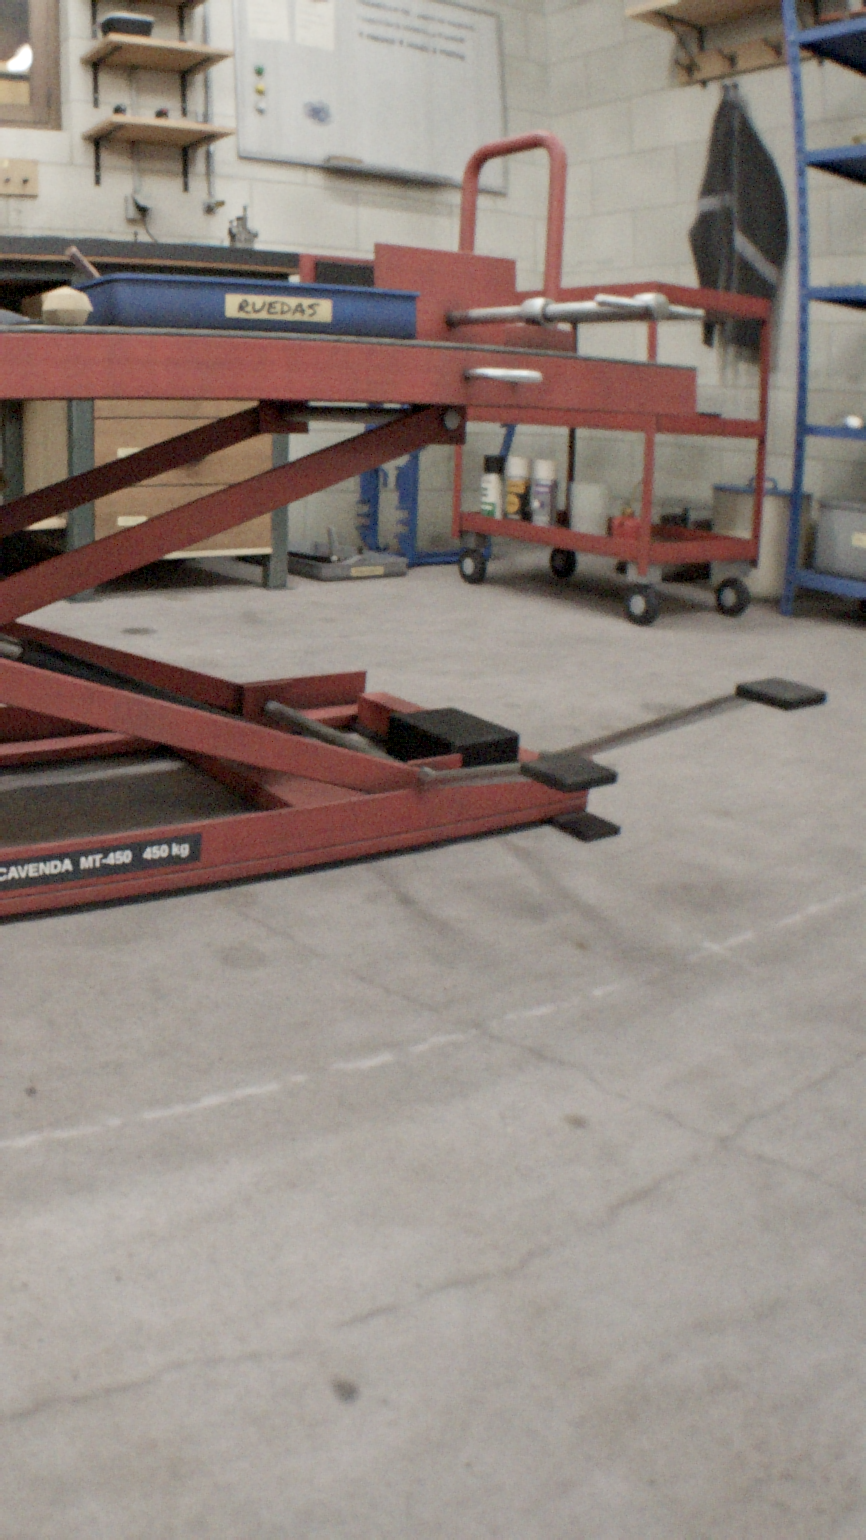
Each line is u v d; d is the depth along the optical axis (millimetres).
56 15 3130
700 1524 376
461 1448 453
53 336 915
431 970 949
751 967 891
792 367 2831
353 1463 454
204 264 2674
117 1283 598
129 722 1093
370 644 2280
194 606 2729
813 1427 412
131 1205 669
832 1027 775
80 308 949
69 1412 503
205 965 984
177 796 1422
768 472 2971
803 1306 496
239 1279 595
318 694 1706
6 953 1018
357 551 3376
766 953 912
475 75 3484
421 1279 579
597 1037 815
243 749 1138
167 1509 438
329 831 1160
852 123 2459
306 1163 700
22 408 3213
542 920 1028
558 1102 737
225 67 3242
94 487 1458
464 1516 412
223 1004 915
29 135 3119
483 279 1281
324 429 3591
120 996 936
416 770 1212
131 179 3234
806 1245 544
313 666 2098
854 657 2078
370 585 3016
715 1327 498
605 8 3253
